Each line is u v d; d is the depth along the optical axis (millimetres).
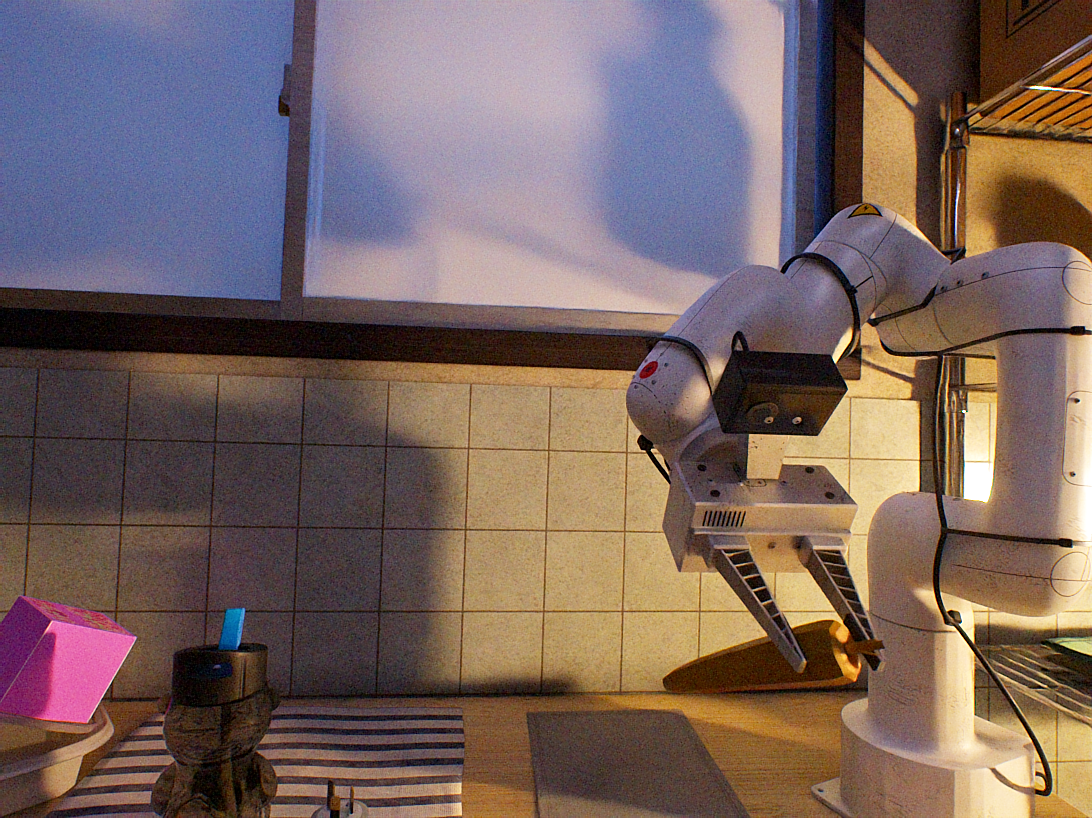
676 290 839
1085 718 606
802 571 413
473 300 810
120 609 714
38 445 711
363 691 738
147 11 814
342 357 748
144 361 730
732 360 382
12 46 796
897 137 836
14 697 503
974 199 844
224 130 819
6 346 715
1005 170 851
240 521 730
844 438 810
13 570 704
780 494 394
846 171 823
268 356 743
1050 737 824
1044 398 417
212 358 737
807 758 627
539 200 824
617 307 830
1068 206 858
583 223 829
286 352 740
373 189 802
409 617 746
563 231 826
